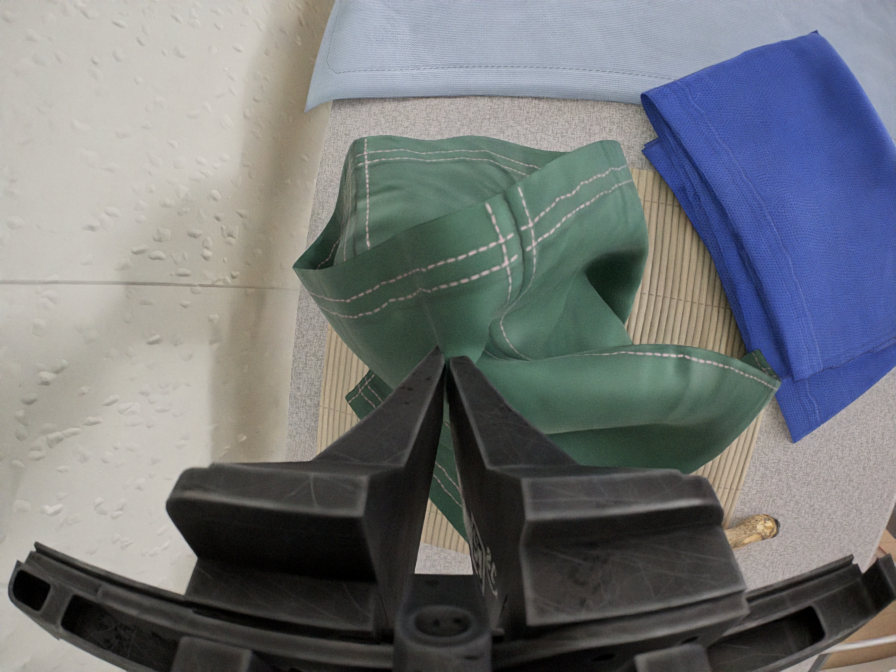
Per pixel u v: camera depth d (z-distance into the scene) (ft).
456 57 0.668
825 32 0.479
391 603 0.226
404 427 0.273
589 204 0.425
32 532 0.457
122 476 0.673
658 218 0.600
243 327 1.003
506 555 0.196
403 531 0.250
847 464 0.534
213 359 0.914
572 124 0.635
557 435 0.616
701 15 0.550
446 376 0.371
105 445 0.633
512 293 0.385
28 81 0.356
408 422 0.278
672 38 0.571
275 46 0.863
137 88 0.560
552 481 0.167
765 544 0.580
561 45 0.622
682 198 0.573
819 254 0.512
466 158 0.534
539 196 0.377
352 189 0.499
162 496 0.782
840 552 0.534
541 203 0.379
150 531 0.743
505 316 0.449
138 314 0.689
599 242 0.459
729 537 0.530
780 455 0.573
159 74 0.594
